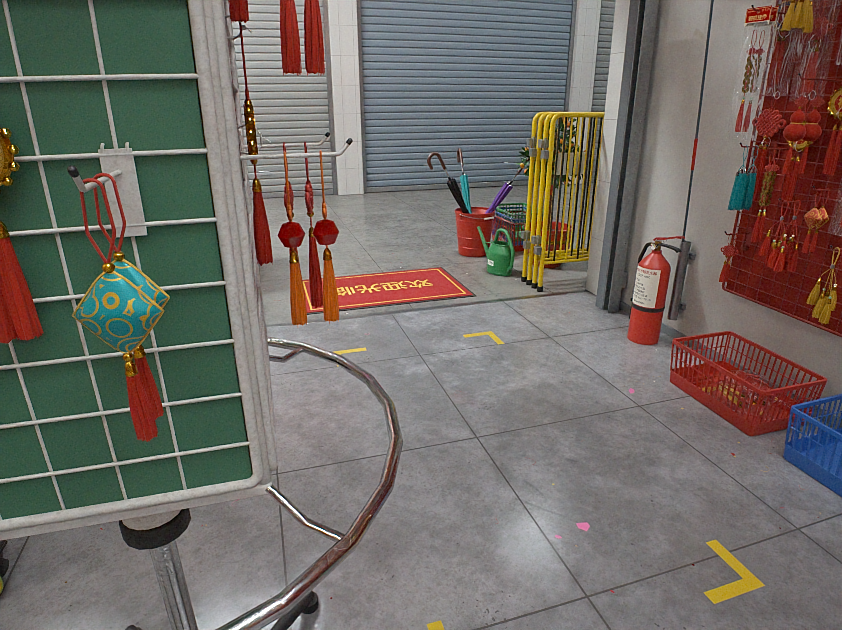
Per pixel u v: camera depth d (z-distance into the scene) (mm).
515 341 2265
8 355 382
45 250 366
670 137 2171
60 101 338
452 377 1967
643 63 2167
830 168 1509
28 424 400
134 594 1075
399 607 1053
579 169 2759
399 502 1342
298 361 2097
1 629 988
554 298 2770
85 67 336
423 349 2196
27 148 342
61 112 340
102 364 405
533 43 6212
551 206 2930
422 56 5913
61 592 1075
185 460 454
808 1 1423
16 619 1011
